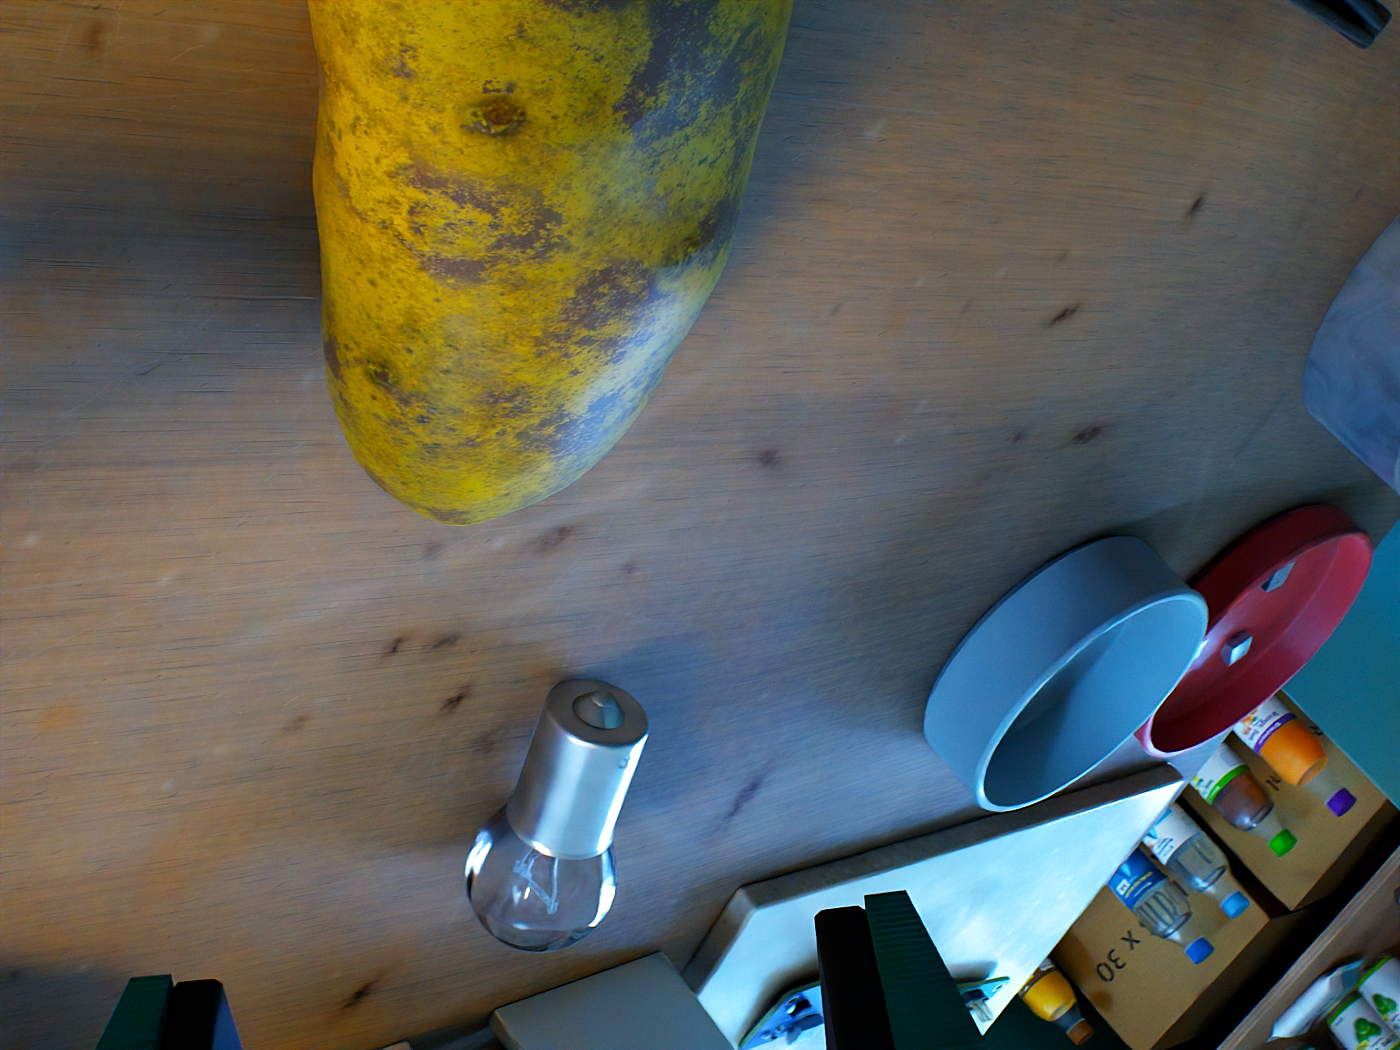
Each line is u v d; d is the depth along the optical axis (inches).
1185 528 15.80
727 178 7.57
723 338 10.50
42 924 10.50
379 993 13.24
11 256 7.47
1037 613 14.42
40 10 6.82
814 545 12.53
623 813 13.49
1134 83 11.10
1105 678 16.27
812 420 11.54
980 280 11.56
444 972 13.57
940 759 16.05
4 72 6.90
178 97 7.43
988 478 13.27
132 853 10.54
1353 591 18.02
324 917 12.15
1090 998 109.40
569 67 6.65
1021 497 13.74
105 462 8.50
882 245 10.76
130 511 8.79
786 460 11.67
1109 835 19.18
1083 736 16.19
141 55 7.20
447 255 7.11
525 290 7.25
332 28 6.71
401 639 10.65
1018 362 12.46
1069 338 12.63
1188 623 15.56
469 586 10.69
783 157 9.77
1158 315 13.12
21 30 6.83
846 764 15.06
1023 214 11.35
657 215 7.30
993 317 11.93
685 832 14.25
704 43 6.86
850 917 3.11
